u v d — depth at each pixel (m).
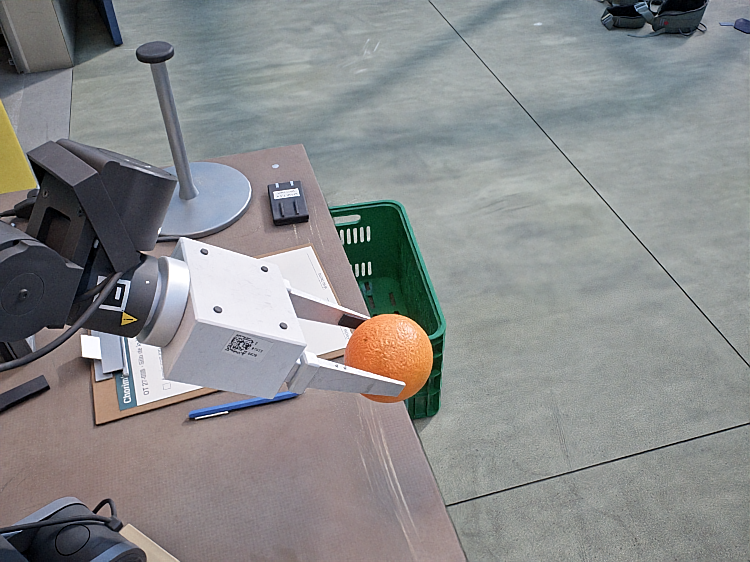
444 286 2.252
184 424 0.848
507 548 1.618
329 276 1.034
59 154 0.435
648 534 1.635
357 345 0.596
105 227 0.438
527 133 2.902
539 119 2.980
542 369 1.997
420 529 0.745
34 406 0.872
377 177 2.696
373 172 2.720
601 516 1.670
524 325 2.122
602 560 1.593
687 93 3.114
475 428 1.857
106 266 0.463
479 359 2.029
